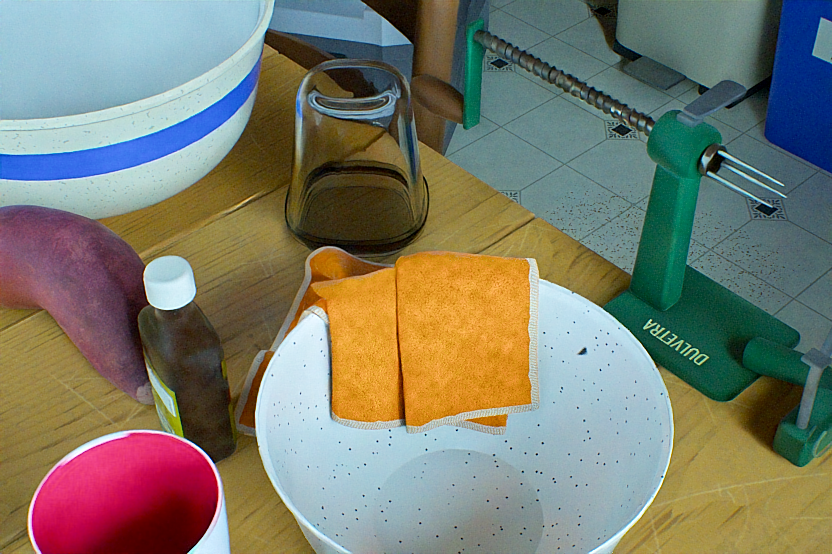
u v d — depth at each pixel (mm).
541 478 613
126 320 645
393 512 601
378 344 597
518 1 2577
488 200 806
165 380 581
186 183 750
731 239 1947
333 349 590
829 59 1958
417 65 962
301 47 1146
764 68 2229
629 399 576
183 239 774
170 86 876
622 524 547
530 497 608
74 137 665
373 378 598
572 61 2382
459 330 604
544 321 612
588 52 2409
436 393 610
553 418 623
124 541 547
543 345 618
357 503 598
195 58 872
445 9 925
